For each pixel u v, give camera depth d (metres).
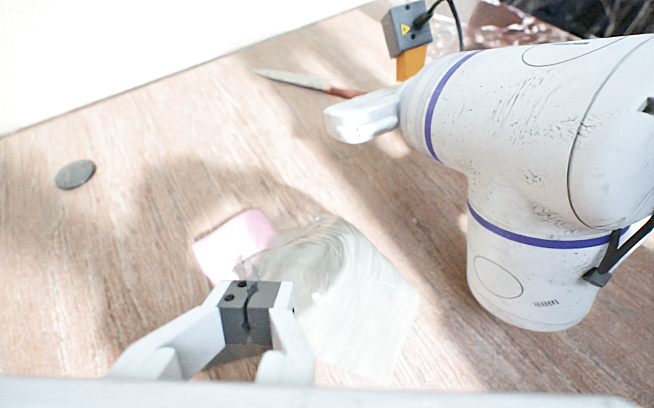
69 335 0.313
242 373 0.289
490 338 0.301
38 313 0.326
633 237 0.143
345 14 0.693
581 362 0.287
